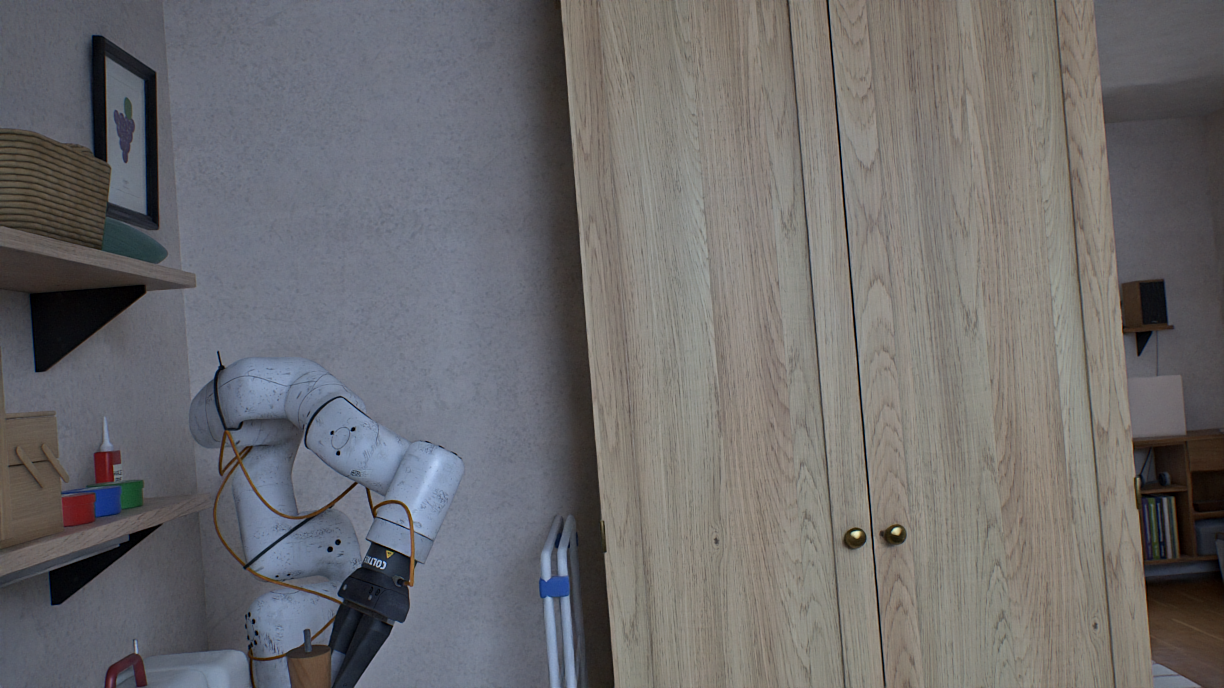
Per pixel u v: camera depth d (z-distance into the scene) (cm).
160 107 238.1
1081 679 191.7
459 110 243.9
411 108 243.9
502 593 241.8
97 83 203.4
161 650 216.6
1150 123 670.2
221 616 241.3
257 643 166.6
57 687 176.4
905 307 192.8
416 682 241.2
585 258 191.8
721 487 192.0
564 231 243.5
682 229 192.9
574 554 236.7
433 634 241.5
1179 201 669.3
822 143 192.5
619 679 190.4
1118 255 668.4
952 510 192.1
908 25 193.9
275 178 243.3
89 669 187.3
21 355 173.5
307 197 243.3
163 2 244.0
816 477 192.1
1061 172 193.5
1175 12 447.5
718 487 192.0
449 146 243.7
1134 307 650.7
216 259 242.9
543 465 242.4
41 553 130.8
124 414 208.5
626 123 193.2
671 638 191.4
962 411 192.5
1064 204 193.4
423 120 243.8
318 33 244.1
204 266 242.8
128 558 205.4
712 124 193.3
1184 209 669.2
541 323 243.1
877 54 193.7
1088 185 192.7
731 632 191.4
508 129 243.9
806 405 192.4
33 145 140.4
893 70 193.7
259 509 172.1
